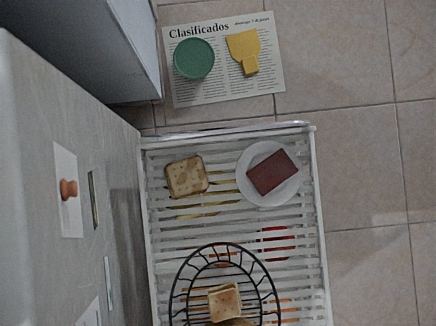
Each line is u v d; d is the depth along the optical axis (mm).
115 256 1347
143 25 1695
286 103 2215
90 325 1022
